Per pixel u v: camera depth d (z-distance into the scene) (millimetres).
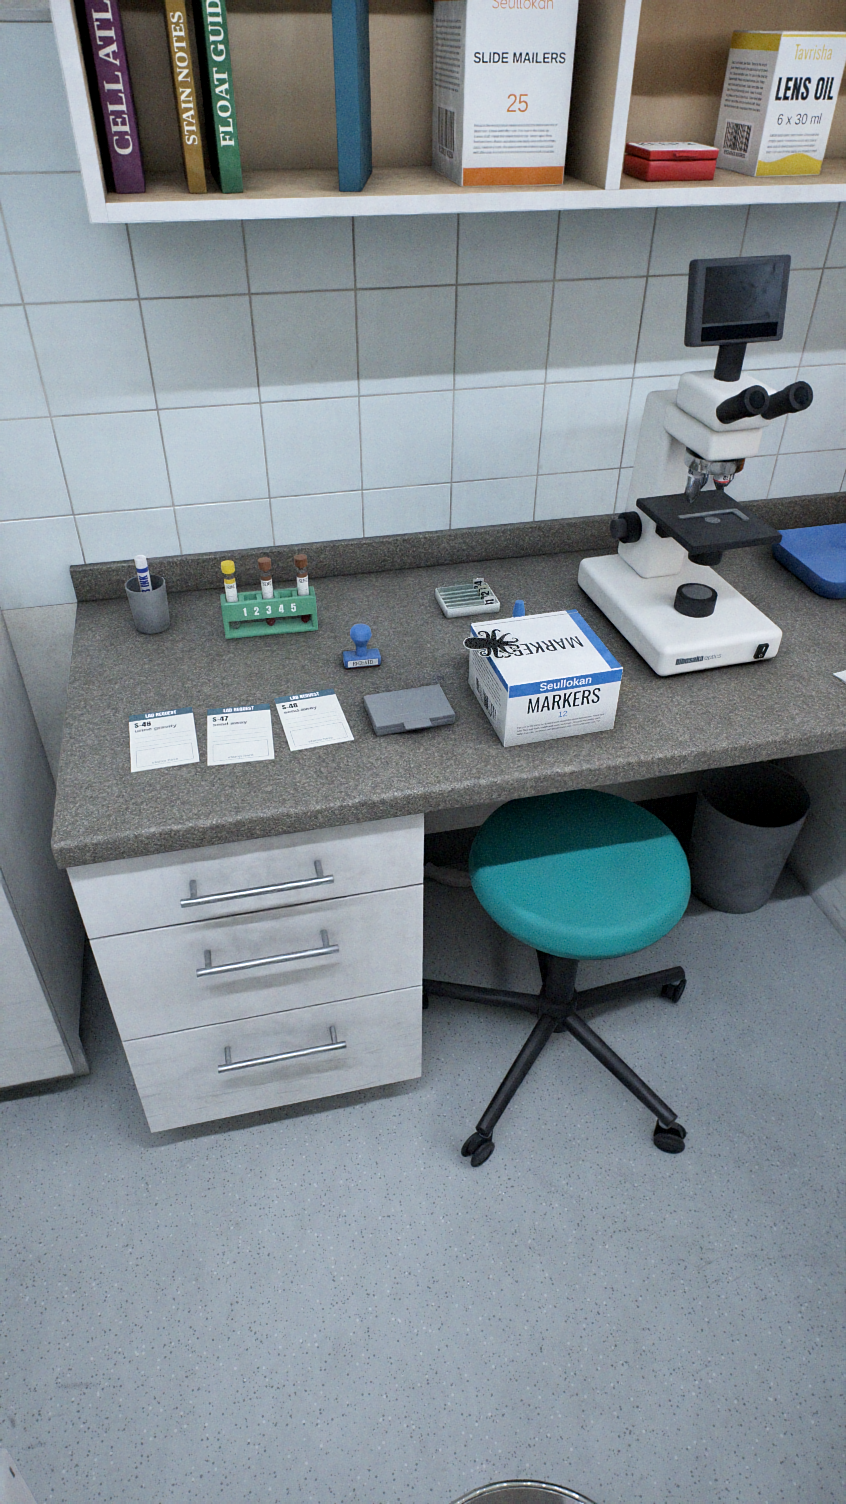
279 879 1228
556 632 1274
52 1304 1397
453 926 1984
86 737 1244
